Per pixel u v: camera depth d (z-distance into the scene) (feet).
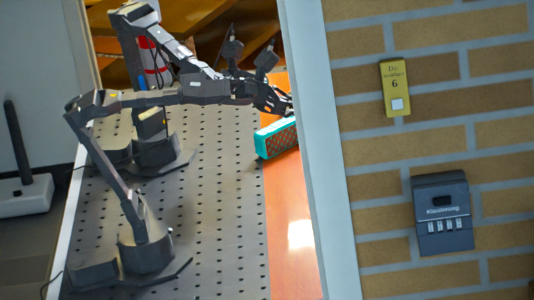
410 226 7.552
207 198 12.037
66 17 17.256
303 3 6.986
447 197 7.271
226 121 13.413
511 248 7.617
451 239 7.405
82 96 10.690
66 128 17.915
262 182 12.151
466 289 7.724
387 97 7.179
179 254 11.172
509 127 7.309
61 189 18.117
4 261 16.606
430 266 7.660
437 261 7.647
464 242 7.414
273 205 11.737
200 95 10.514
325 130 7.283
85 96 10.654
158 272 10.966
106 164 10.746
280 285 10.573
